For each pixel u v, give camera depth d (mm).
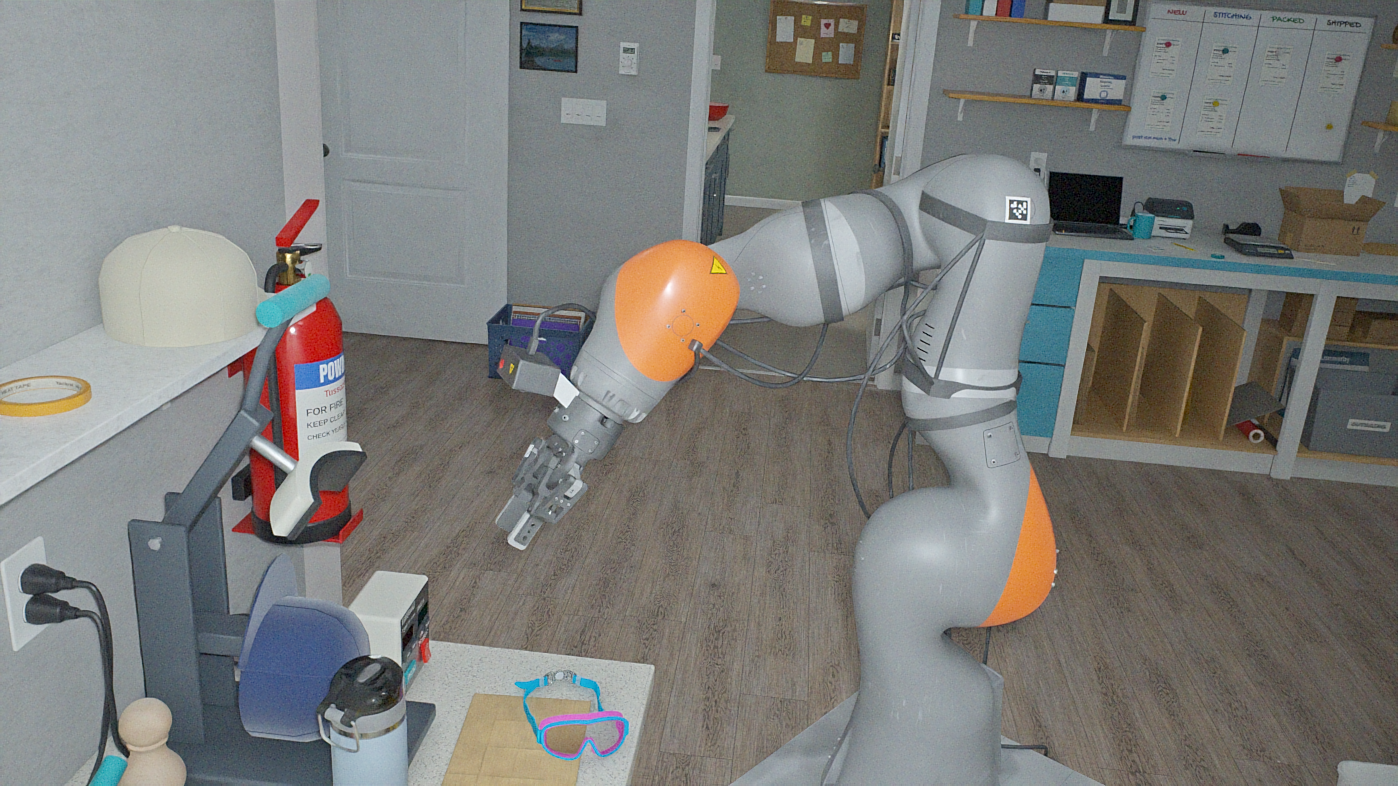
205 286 1334
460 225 5543
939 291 1317
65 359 1271
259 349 1297
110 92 1382
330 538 1788
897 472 4537
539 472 1248
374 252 5623
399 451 4404
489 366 5261
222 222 1682
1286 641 3481
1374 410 4646
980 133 5097
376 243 5607
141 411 1172
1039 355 4671
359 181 5518
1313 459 4746
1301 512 4427
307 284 1296
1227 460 4781
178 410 1608
